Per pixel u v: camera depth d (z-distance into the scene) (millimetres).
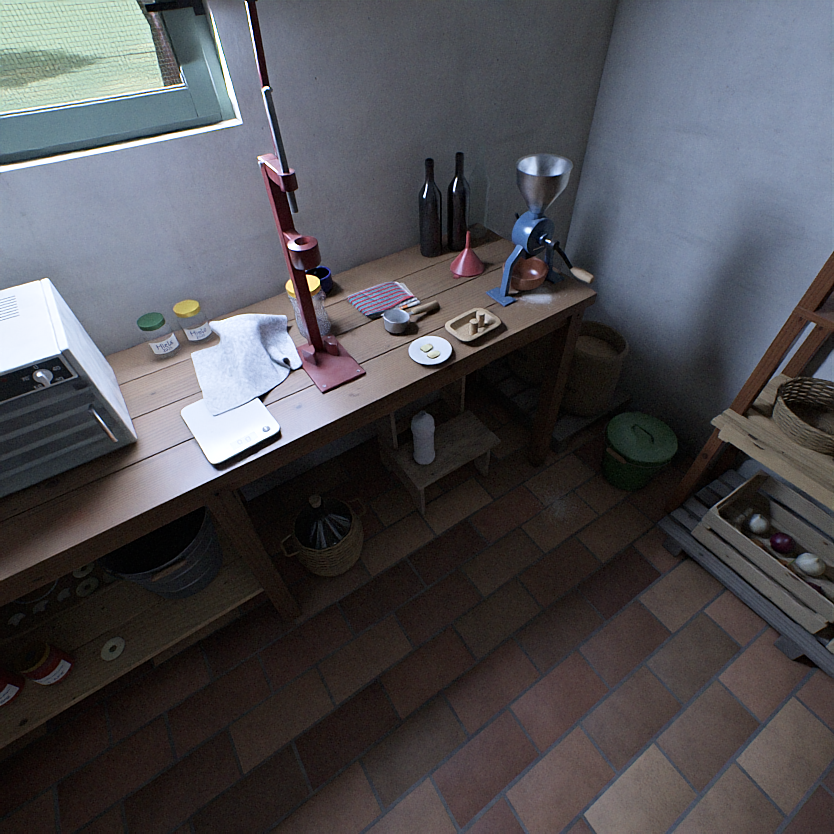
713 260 1692
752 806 1354
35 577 960
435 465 1844
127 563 1430
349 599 1761
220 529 1638
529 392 2289
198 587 1467
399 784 1402
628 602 1724
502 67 1509
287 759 1451
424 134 1494
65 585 1520
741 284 1649
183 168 1196
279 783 1414
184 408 1185
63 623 1445
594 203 1992
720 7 1390
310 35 1179
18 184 1052
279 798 1392
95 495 1043
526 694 1540
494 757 1436
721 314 1750
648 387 2172
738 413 1506
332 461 2189
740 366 1776
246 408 1178
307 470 2158
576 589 1760
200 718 1530
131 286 1290
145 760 1467
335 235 1530
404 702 1536
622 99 1719
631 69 1653
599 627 1670
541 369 2220
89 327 1296
